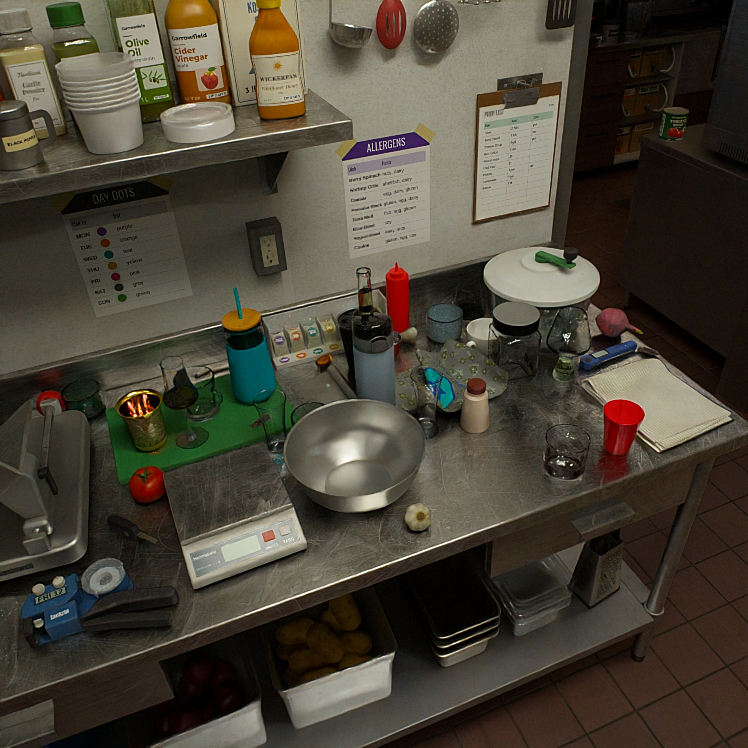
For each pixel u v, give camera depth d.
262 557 1.139
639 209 3.083
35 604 1.072
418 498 1.262
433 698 1.626
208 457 1.382
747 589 2.087
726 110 2.569
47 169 1.043
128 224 1.414
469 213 1.716
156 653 1.050
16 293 1.406
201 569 1.115
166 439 1.414
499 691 1.647
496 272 1.592
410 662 1.704
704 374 2.960
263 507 1.178
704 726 1.764
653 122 4.859
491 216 1.732
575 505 1.259
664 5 4.807
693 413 1.385
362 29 1.293
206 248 1.509
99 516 1.267
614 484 1.270
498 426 1.411
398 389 1.428
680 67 4.551
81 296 1.462
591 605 1.793
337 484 1.301
